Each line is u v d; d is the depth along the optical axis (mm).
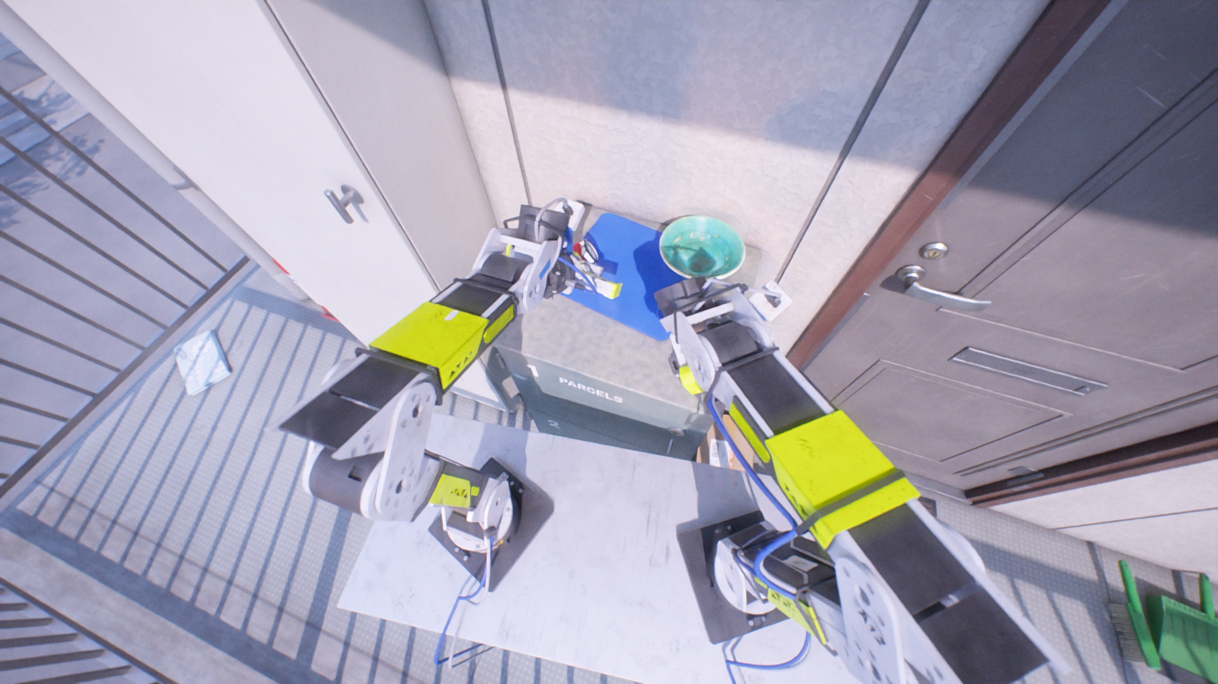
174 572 1418
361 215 798
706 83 653
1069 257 698
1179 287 676
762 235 856
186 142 804
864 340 1041
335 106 611
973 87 542
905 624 237
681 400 702
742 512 683
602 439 1051
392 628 1330
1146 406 900
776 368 374
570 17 644
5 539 1476
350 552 1443
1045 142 583
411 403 316
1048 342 854
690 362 428
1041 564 1401
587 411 910
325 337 1891
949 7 490
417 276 930
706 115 694
